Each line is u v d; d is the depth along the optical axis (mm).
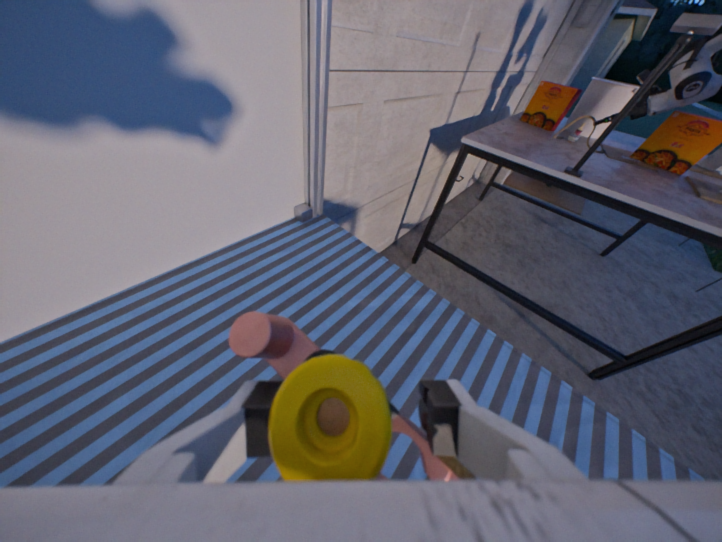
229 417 71
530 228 2302
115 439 311
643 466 371
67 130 303
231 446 72
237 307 466
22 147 286
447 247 1914
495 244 2035
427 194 1811
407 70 868
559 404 420
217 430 68
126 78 315
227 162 469
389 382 406
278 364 101
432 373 427
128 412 332
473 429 72
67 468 288
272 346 88
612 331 1531
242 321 88
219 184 481
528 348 1357
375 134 935
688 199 922
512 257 1938
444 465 82
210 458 67
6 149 279
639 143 1552
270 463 314
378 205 1296
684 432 1151
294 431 70
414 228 2039
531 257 1973
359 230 1295
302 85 492
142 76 324
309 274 550
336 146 814
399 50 785
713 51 955
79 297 413
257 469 309
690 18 659
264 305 477
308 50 449
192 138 404
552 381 448
